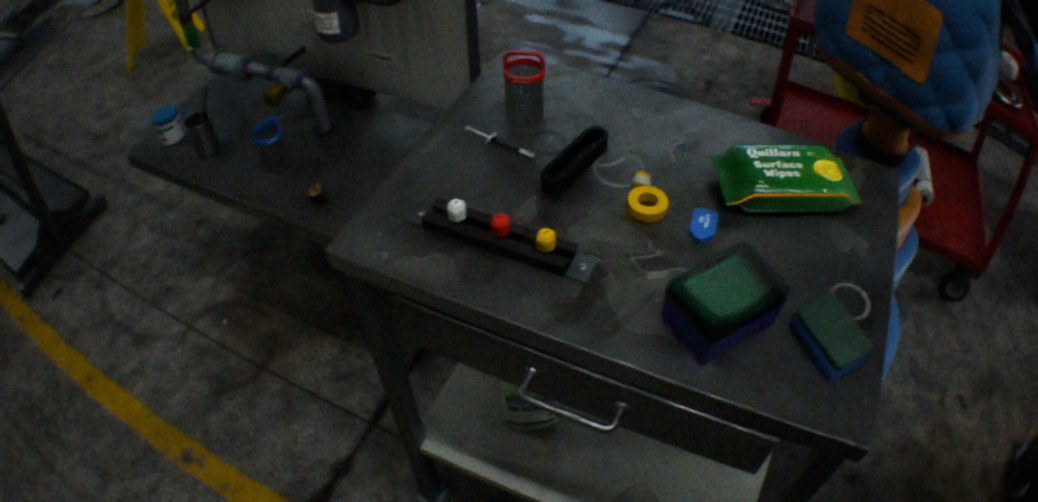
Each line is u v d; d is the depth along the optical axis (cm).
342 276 200.3
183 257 207.0
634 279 83.6
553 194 93.8
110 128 258.7
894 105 106.4
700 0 329.2
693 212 89.9
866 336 76.5
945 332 178.7
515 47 280.5
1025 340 172.3
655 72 266.9
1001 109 131.4
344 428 167.3
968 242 176.6
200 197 225.6
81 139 255.7
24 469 151.3
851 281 82.3
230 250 208.4
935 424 158.3
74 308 193.3
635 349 76.9
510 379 88.9
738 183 89.7
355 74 147.6
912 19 92.6
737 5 315.3
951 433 155.4
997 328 177.4
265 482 156.8
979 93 91.8
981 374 166.8
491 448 131.3
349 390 174.7
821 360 72.9
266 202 133.4
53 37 337.6
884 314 78.5
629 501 122.8
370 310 96.7
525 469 128.1
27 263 197.3
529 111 105.6
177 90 273.1
